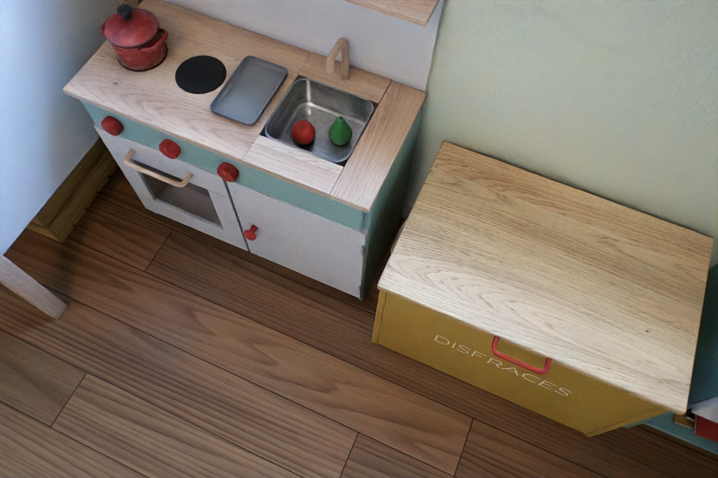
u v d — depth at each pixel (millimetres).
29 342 1413
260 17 1143
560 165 1170
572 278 1073
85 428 1323
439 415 1357
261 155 1041
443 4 957
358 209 1010
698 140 973
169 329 1438
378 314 1228
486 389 1359
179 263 1524
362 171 1031
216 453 1305
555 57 952
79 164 1494
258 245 1412
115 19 1078
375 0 878
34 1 1031
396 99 1112
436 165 1185
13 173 1138
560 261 1089
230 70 1135
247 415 1346
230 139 1056
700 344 1136
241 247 1479
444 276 1068
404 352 1385
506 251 1096
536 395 1243
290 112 1162
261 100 1098
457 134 1224
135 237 1557
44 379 1372
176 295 1481
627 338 1021
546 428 1350
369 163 1039
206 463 1294
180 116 1078
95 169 1565
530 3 887
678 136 984
